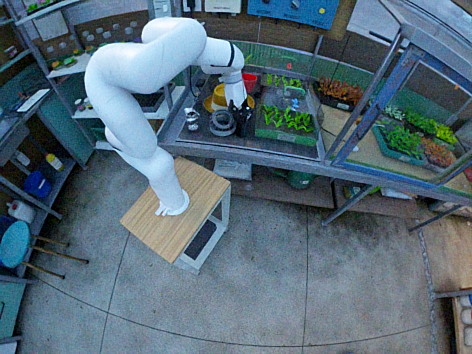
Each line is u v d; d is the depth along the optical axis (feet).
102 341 2.972
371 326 3.486
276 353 3.239
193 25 0.829
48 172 4.498
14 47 2.571
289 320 3.652
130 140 1.164
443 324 3.221
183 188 2.565
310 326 3.572
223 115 2.885
